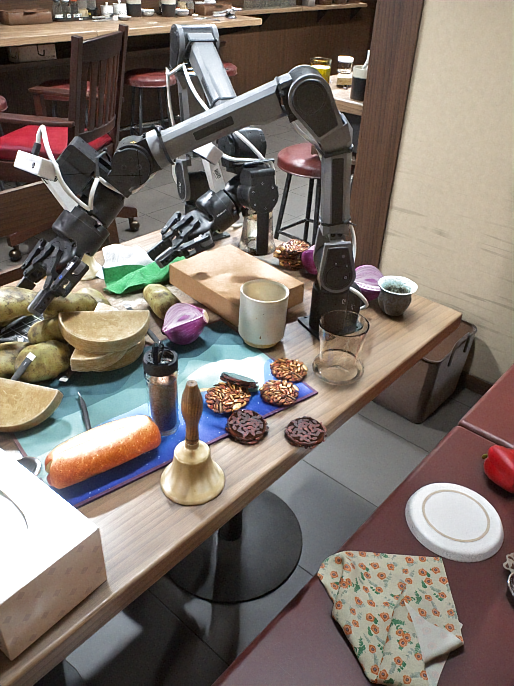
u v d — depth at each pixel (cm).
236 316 107.4
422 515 109.2
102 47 246.3
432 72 180.2
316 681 85.6
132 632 135.2
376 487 174.4
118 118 289.1
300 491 171.9
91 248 91.7
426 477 119.5
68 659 129.6
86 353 90.5
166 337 104.7
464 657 89.5
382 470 180.2
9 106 353.3
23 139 272.8
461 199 189.9
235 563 149.4
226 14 398.0
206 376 95.4
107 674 127.3
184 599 142.4
